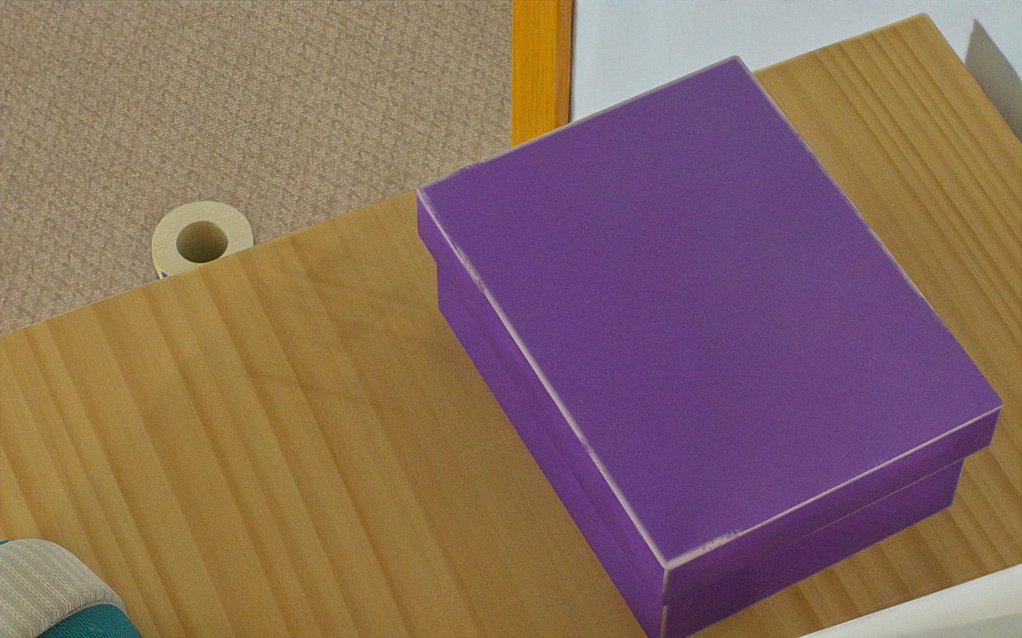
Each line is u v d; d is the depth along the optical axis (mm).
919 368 825
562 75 1542
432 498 877
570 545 866
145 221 2071
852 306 840
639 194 867
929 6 1047
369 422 895
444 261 871
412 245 940
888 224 946
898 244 940
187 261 1175
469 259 851
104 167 2104
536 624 849
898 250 939
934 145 968
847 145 968
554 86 1550
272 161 2107
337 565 862
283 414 897
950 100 981
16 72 2164
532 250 853
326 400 901
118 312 923
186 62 2170
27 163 2106
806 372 825
